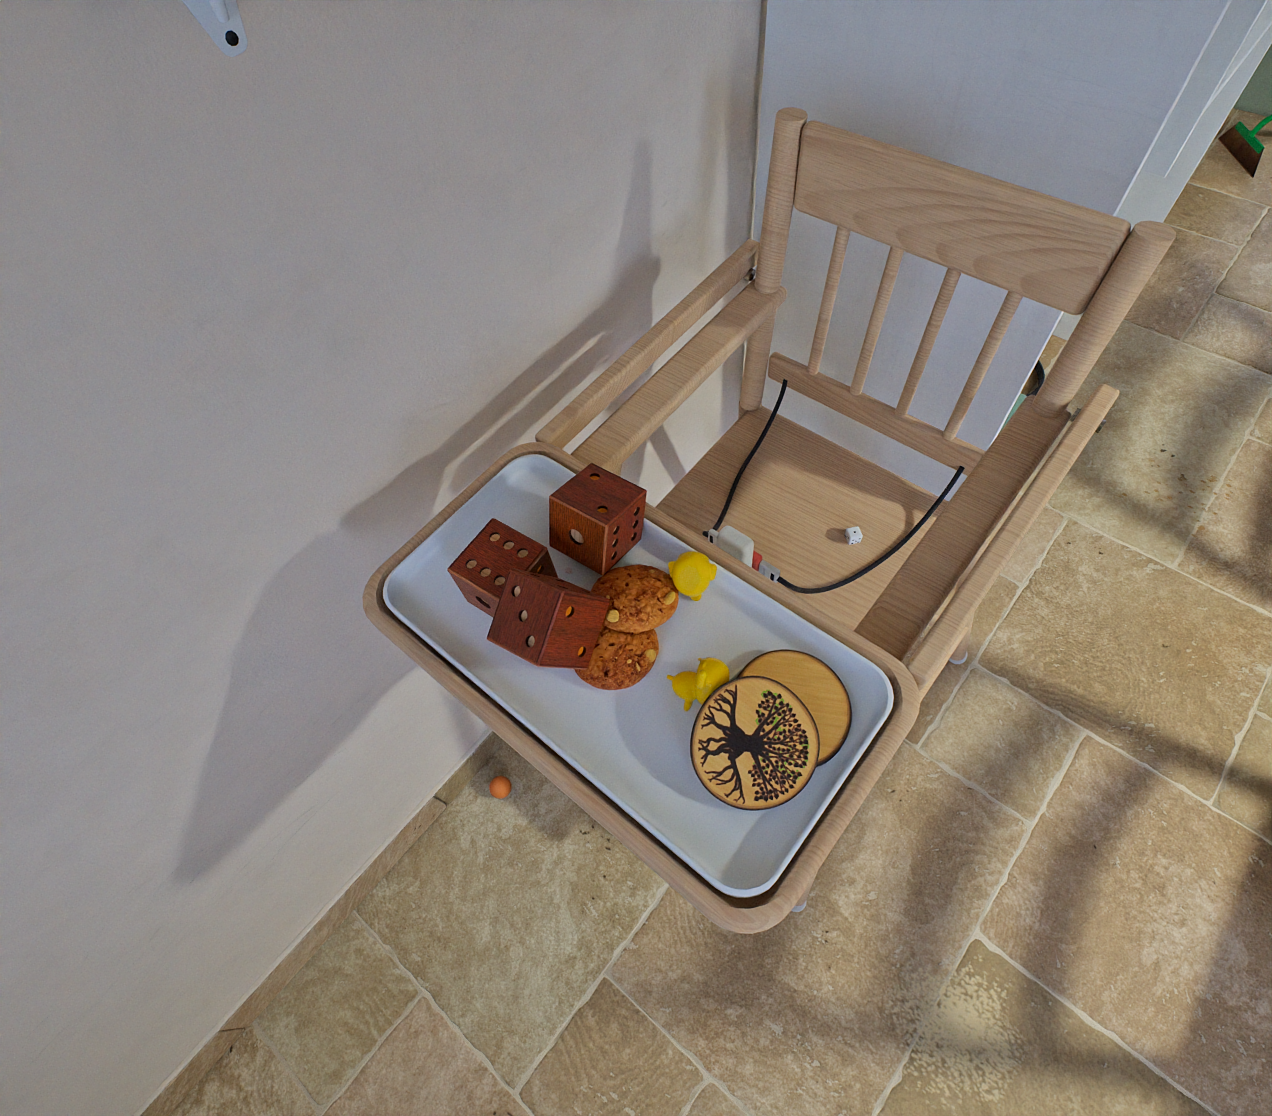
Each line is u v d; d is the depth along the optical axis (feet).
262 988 3.643
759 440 3.083
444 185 2.028
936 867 3.851
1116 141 2.235
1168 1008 3.451
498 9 1.874
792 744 1.709
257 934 3.401
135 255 1.528
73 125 1.338
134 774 2.287
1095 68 2.139
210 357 1.769
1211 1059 3.339
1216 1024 3.403
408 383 2.314
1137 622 4.447
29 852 2.131
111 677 2.032
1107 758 4.056
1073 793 3.978
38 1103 2.791
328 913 3.773
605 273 2.803
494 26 1.891
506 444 2.889
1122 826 3.872
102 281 1.506
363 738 3.216
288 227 1.749
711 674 1.771
